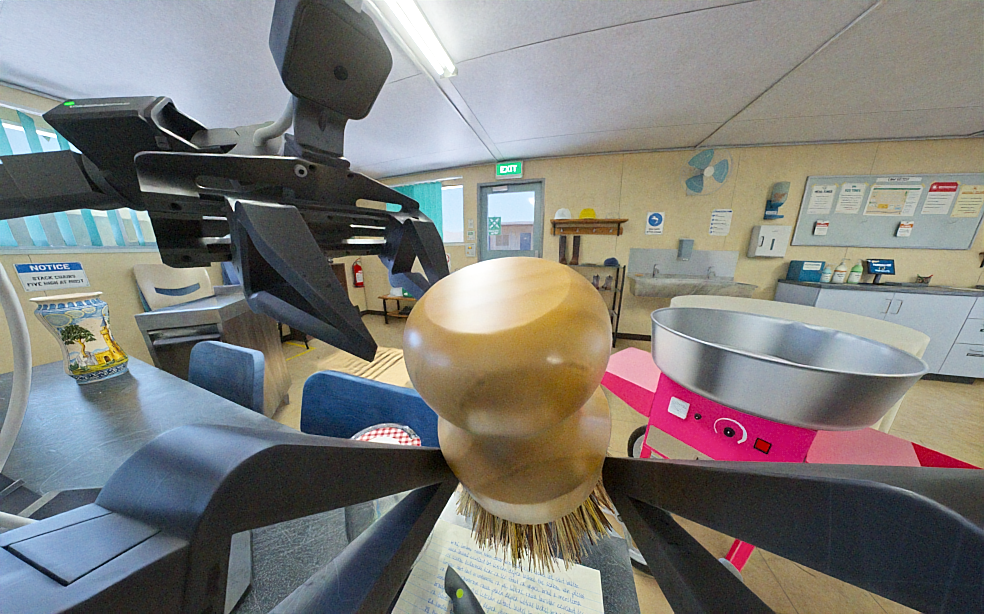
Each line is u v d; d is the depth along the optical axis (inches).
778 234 85.87
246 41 42.34
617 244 110.55
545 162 111.38
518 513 2.25
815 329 23.85
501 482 2.16
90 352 25.32
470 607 8.87
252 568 10.39
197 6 34.67
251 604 9.14
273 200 4.17
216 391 31.20
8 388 23.68
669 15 38.51
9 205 4.71
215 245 3.91
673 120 73.08
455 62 51.80
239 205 3.16
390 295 143.47
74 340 24.33
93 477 14.15
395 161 114.05
